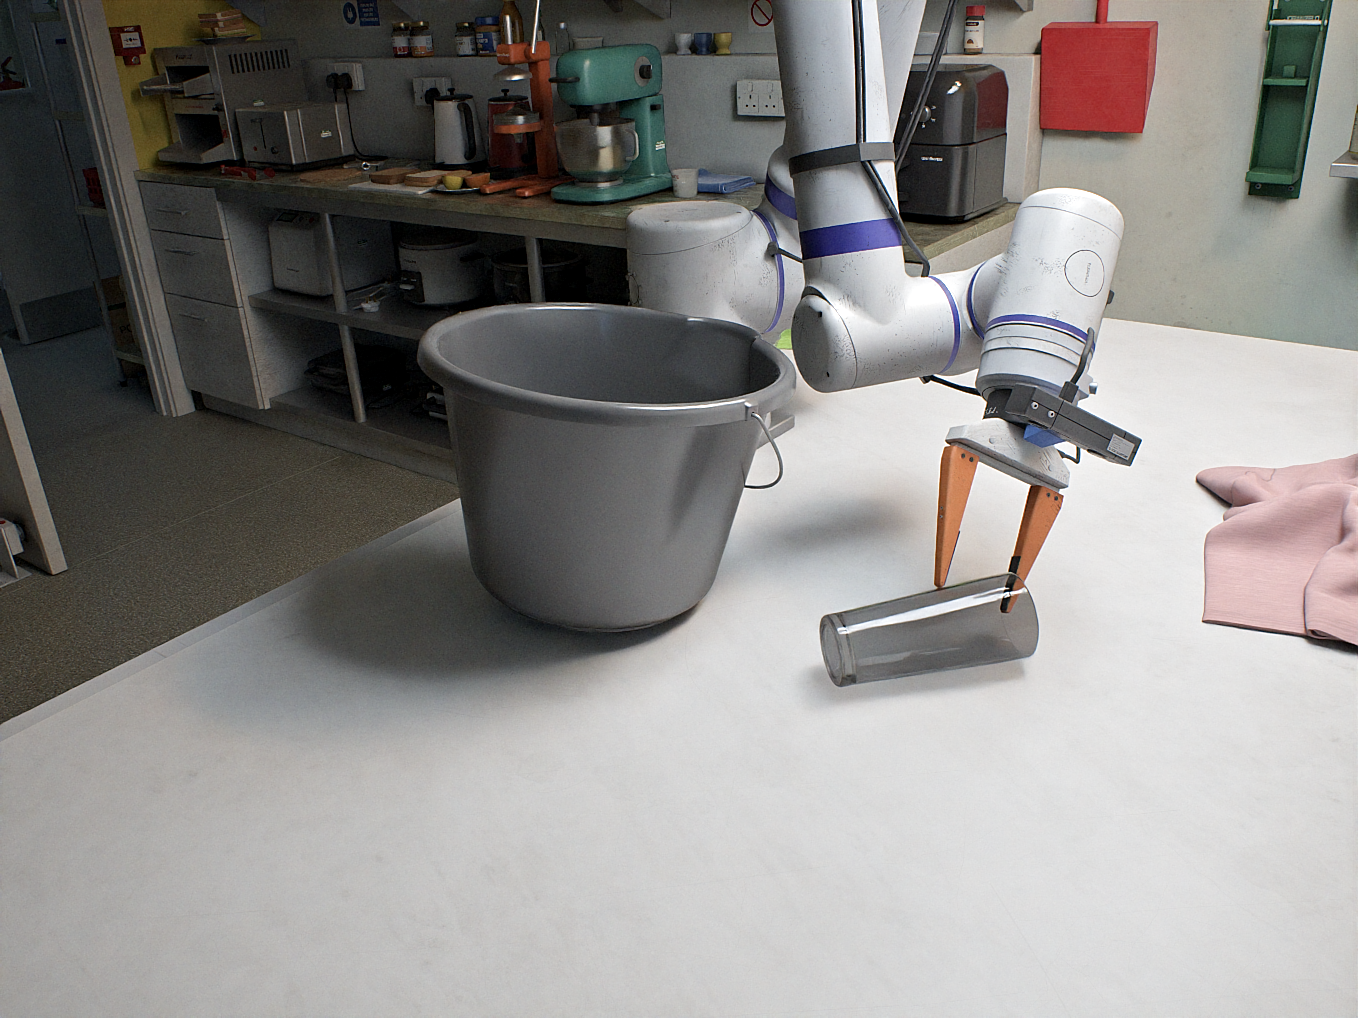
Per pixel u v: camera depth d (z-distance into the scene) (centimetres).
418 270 344.5
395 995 69.2
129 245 395.4
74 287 536.0
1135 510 126.0
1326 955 68.5
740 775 87.2
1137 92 238.2
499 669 102.3
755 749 90.1
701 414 90.6
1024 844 78.8
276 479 362.2
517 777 88.2
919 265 223.1
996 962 69.5
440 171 320.7
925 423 153.0
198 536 325.9
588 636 106.9
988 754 88.1
